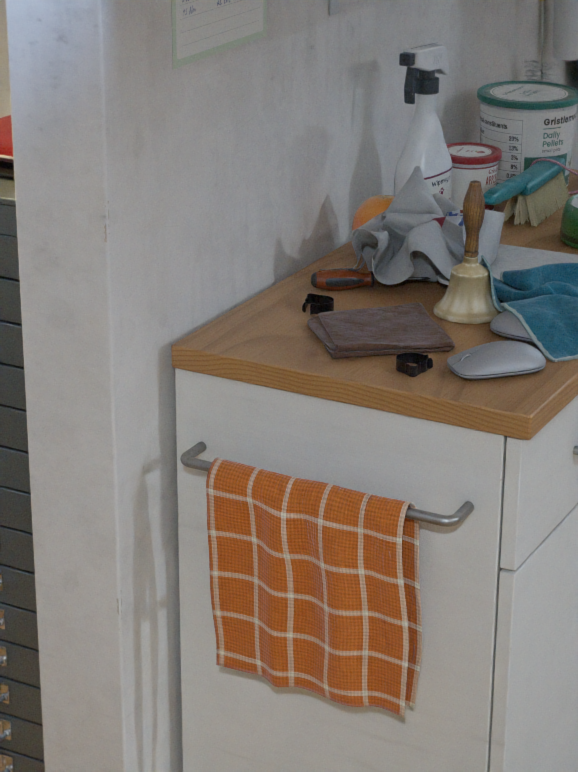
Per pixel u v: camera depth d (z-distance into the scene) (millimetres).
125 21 1922
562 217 2446
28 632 2320
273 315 2181
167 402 2141
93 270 1990
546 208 2555
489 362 1986
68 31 1905
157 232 2054
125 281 2013
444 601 2034
